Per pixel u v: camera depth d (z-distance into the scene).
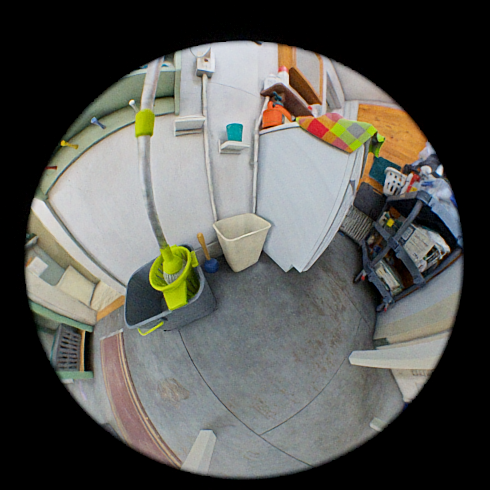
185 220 0.393
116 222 0.147
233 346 0.327
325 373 0.145
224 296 0.498
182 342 0.307
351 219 0.845
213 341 0.337
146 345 0.224
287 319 0.406
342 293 0.449
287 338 0.339
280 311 0.438
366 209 0.489
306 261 0.415
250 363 0.268
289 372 0.212
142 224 0.254
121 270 0.254
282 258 0.570
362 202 0.500
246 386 0.180
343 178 0.114
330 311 0.389
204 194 0.360
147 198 0.098
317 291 0.490
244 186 0.433
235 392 0.154
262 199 0.477
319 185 0.198
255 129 0.164
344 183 0.121
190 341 0.320
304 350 0.279
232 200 0.464
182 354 0.262
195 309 0.284
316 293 0.483
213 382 0.185
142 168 0.052
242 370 0.243
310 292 0.492
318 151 0.114
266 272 0.598
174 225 0.372
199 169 0.260
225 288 0.530
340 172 0.110
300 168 0.211
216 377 0.208
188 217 0.393
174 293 0.214
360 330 0.225
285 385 0.163
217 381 0.192
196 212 0.401
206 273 0.592
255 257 0.581
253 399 0.122
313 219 0.294
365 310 0.300
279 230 0.491
